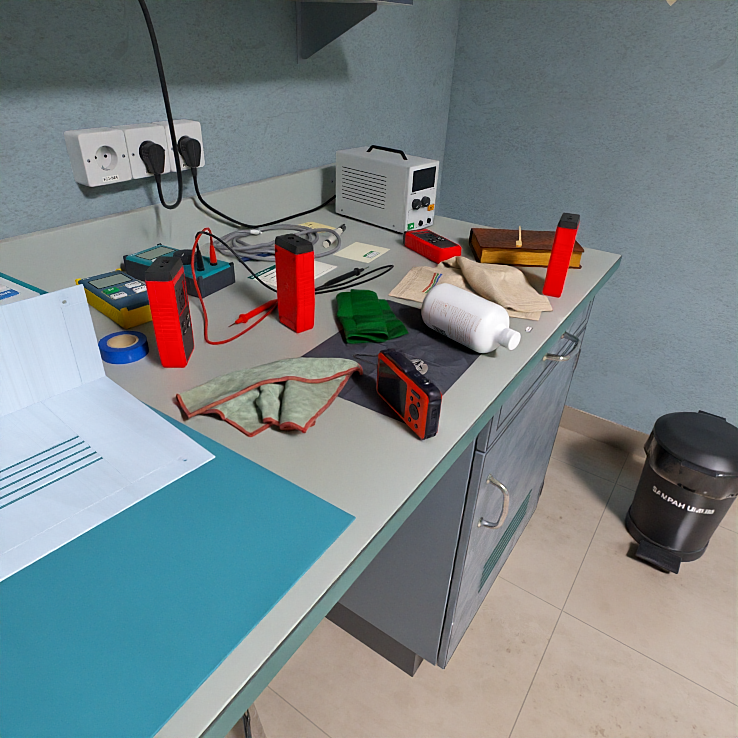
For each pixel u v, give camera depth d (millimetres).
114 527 499
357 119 1501
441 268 1079
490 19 1713
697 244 1644
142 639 409
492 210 1960
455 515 983
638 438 1994
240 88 1146
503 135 1833
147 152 954
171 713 367
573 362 1333
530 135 1784
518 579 1539
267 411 634
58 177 904
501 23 1701
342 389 710
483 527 1070
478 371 763
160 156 973
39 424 618
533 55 1686
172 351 720
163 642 408
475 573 1156
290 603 443
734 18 1400
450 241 1144
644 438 1982
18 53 805
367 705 1237
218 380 688
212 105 1103
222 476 560
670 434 1505
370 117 1546
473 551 1064
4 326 596
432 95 1782
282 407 636
